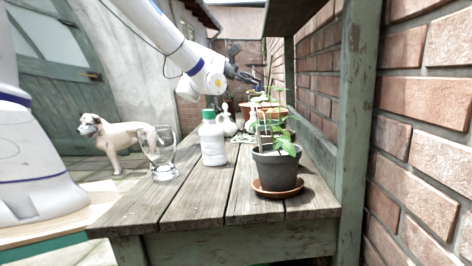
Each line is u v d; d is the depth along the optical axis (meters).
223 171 0.785
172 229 0.528
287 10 0.876
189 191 0.651
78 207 0.840
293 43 1.495
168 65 3.853
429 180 0.400
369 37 0.475
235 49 1.221
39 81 3.493
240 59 7.748
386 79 0.496
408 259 0.470
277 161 0.572
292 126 1.373
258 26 8.239
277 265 1.199
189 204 0.587
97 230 0.502
